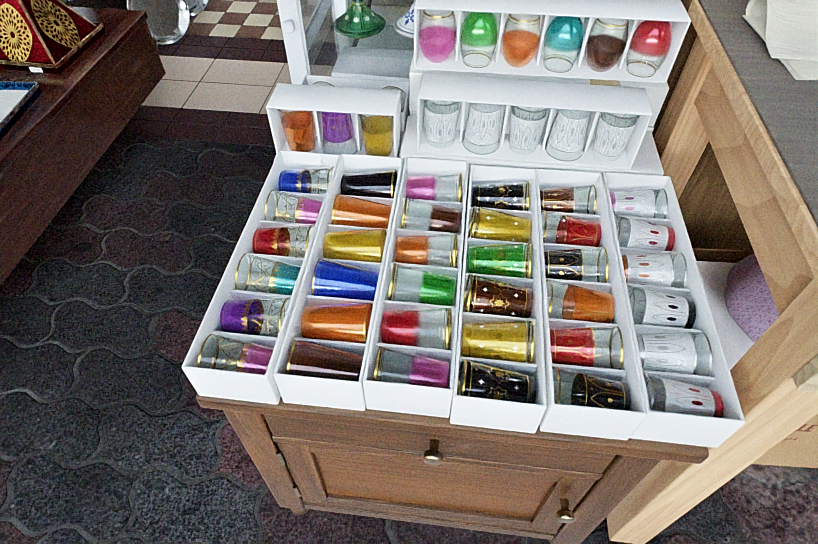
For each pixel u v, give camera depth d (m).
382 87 0.850
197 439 0.990
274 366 0.523
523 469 0.617
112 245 1.305
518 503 0.733
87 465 0.960
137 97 1.471
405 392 0.507
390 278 0.638
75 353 1.109
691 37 0.756
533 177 0.694
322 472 0.731
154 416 1.019
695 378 0.532
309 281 0.602
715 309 0.850
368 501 0.791
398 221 0.672
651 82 0.717
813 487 0.933
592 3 0.680
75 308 1.182
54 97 1.185
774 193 0.478
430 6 0.675
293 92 0.719
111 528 0.890
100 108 1.325
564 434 0.527
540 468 0.610
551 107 0.648
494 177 0.717
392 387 0.503
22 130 1.106
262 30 2.015
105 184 1.451
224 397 0.550
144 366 1.088
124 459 0.966
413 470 0.684
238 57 1.878
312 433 0.613
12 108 1.146
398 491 0.754
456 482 0.699
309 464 0.693
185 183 1.453
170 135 1.585
